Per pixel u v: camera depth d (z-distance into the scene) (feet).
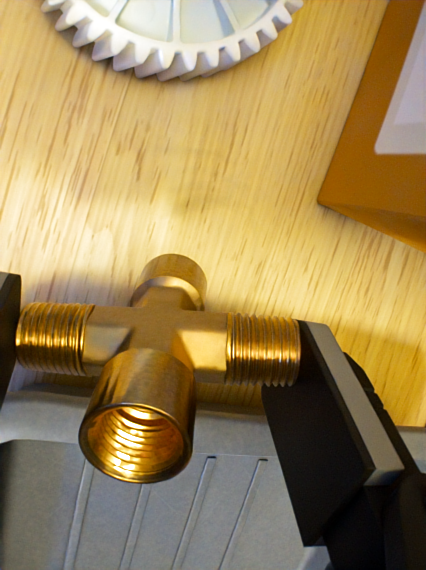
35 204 0.403
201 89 0.424
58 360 0.248
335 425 0.218
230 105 0.437
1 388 0.236
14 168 0.389
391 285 0.560
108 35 0.344
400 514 0.166
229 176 0.456
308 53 0.448
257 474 0.552
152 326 0.247
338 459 0.209
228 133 0.444
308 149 0.476
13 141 0.382
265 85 0.443
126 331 0.246
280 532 0.599
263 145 0.459
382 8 0.460
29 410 0.316
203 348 0.245
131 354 0.212
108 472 0.200
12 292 0.228
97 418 0.189
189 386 0.211
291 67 0.446
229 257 0.479
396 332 0.583
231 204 0.464
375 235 0.532
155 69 0.365
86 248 0.428
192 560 0.562
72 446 0.465
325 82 0.462
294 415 0.262
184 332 0.247
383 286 0.556
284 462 0.263
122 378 0.196
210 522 0.553
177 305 0.271
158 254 0.453
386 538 0.168
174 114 0.422
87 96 0.393
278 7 0.369
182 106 0.423
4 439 0.316
